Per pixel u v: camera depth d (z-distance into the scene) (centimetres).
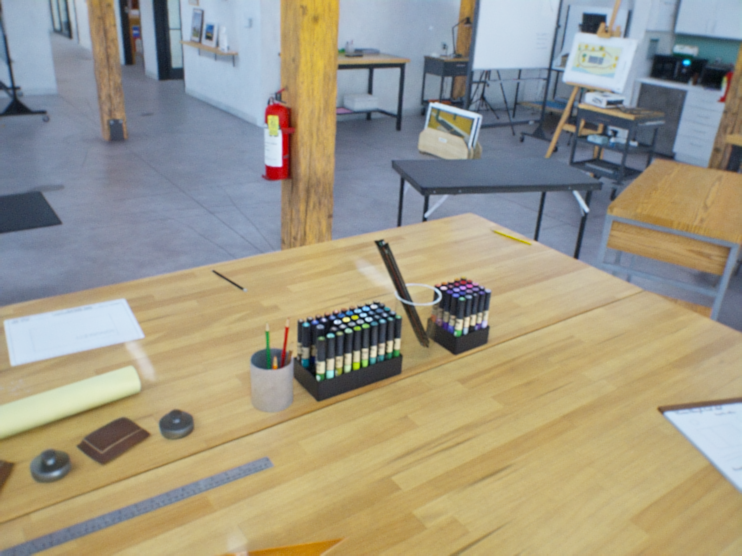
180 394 130.6
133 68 1194.0
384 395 134.5
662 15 748.7
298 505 105.2
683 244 251.9
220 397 130.5
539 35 717.4
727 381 147.0
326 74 338.6
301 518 102.7
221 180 588.9
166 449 115.5
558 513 106.8
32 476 106.4
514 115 952.0
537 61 731.2
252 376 125.3
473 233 225.1
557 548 100.0
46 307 159.8
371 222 510.6
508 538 101.4
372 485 110.4
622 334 164.6
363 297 175.1
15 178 560.8
